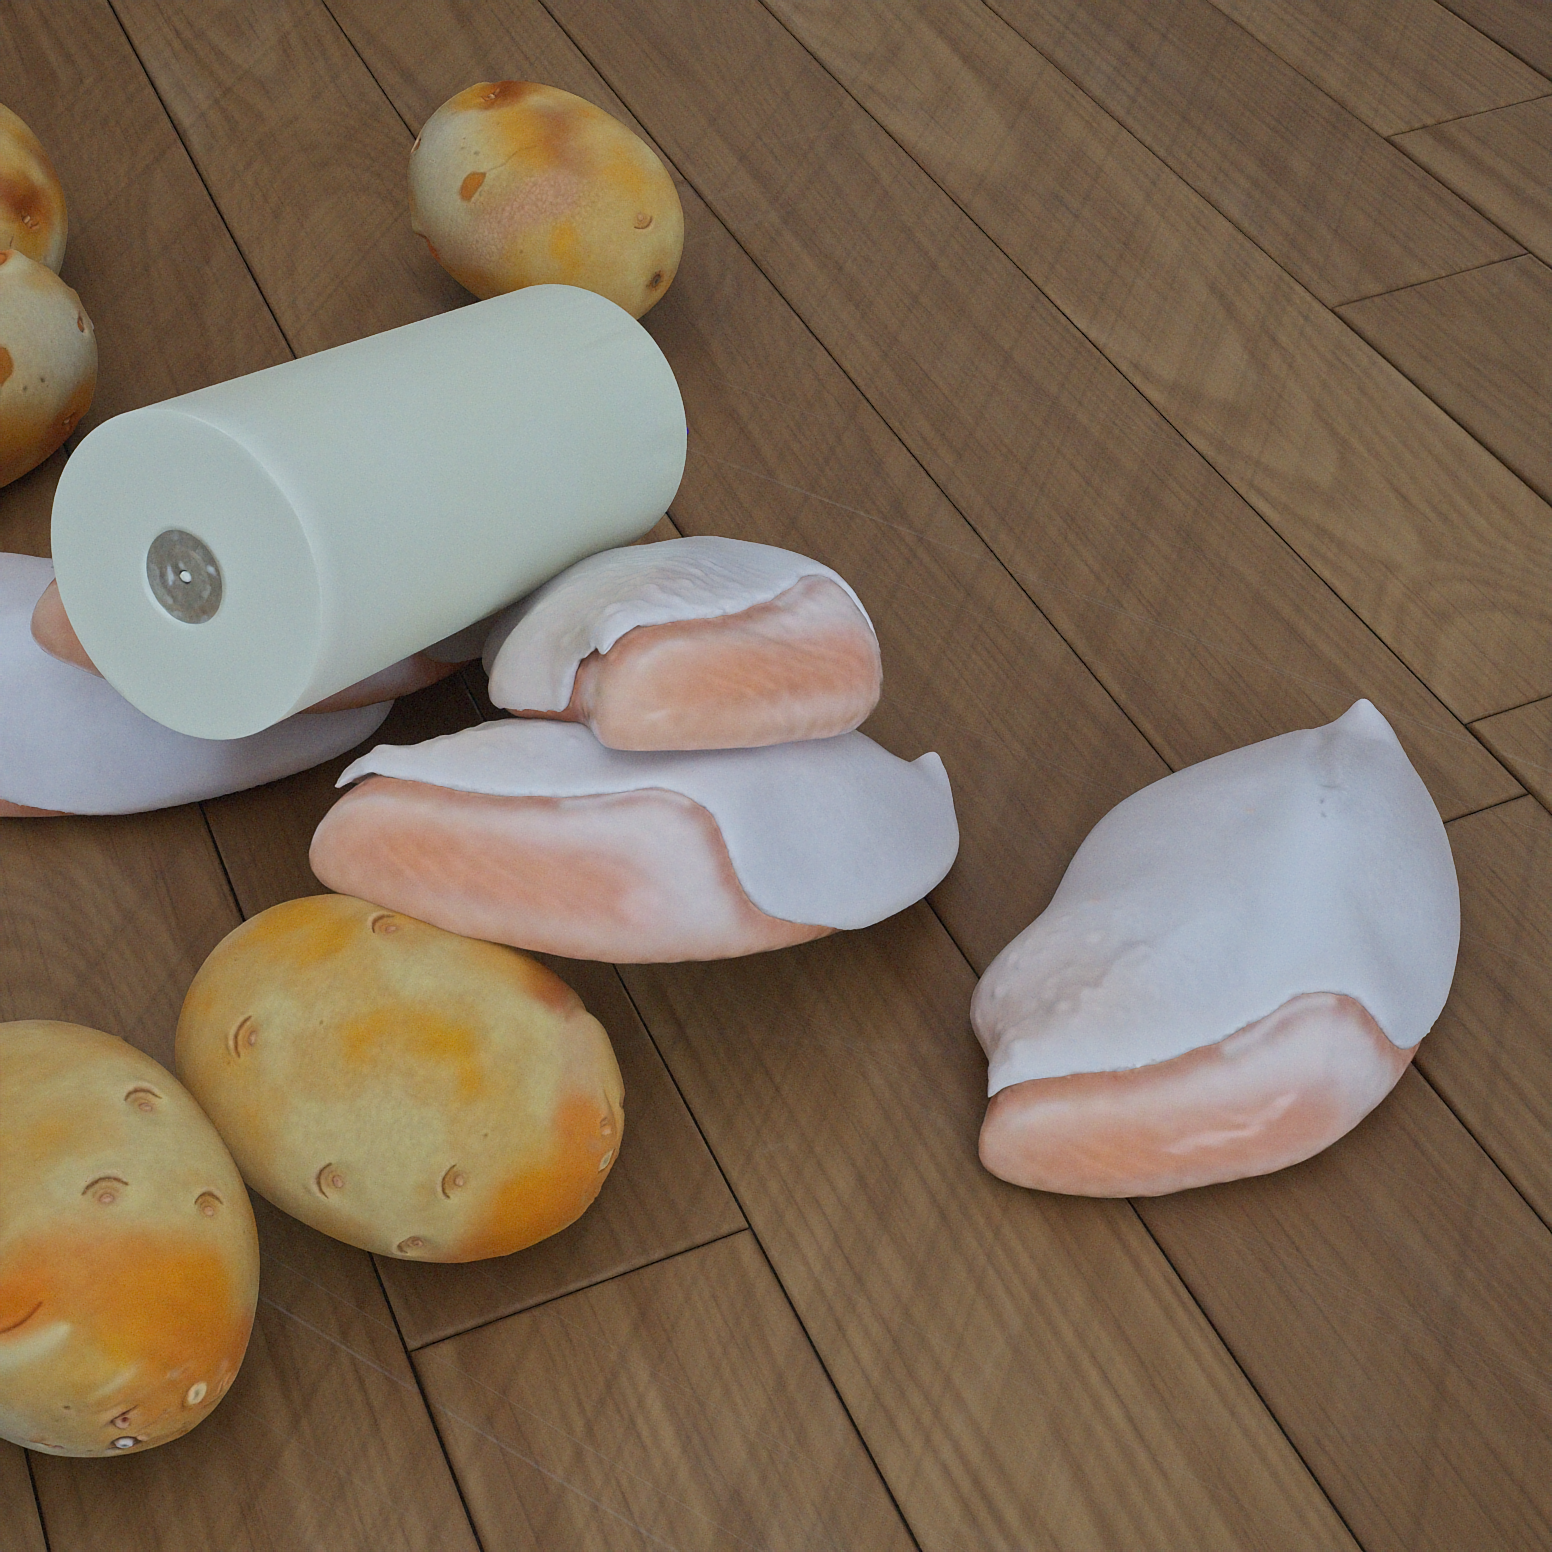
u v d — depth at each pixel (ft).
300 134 2.906
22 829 2.044
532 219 2.404
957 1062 1.829
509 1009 1.620
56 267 2.554
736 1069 1.831
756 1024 1.862
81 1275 1.476
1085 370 2.493
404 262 2.687
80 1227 1.485
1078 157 2.810
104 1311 1.476
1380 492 2.327
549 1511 1.566
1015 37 3.031
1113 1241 1.706
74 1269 1.476
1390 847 1.824
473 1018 1.604
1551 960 1.884
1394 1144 1.759
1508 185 2.734
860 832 1.778
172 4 3.171
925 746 2.085
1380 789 1.877
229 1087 1.606
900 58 3.000
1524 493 2.319
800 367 2.512
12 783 2.006
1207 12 3.064
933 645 2.182
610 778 1.688
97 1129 1.523
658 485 1.998
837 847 1.754
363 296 2.638
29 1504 1.582
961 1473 1.577
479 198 2.422
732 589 1.774
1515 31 3.001
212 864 2.007
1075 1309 1.666
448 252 2.484
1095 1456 1.583
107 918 1.965
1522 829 1.989
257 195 2.804
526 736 1.724
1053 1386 1.622
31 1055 1.567
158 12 3.155
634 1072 1.831
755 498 2.350
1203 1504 1.556
